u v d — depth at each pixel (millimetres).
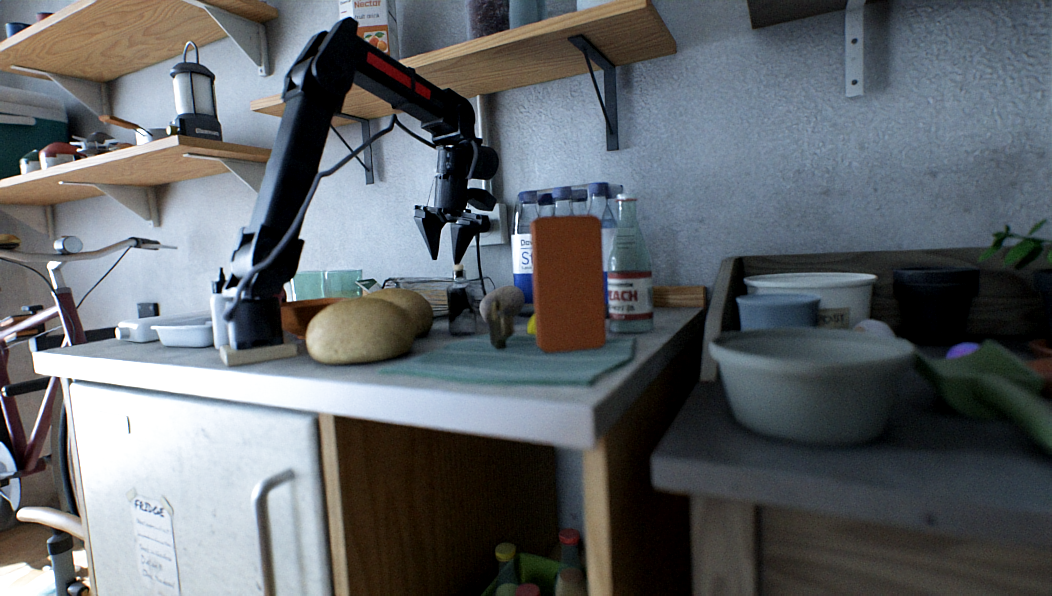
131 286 1820
